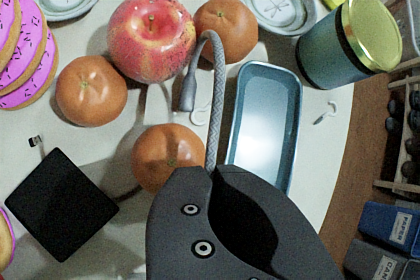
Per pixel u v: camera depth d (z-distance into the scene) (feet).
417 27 2.716
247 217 0.300
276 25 0.676
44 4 0.807
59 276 0.703
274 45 0.715
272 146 0.657
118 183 0.724
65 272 0.703
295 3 0.675
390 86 2.994
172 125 0.604
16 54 0.577
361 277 2.210
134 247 0.689
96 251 0.702
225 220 0.359
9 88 0.612
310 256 0.176
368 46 0.396
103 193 0.708
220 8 0.583
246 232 0.301
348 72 0.487
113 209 0.696
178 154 0.552
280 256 0.189
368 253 2.318
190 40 0.549
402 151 2.419
